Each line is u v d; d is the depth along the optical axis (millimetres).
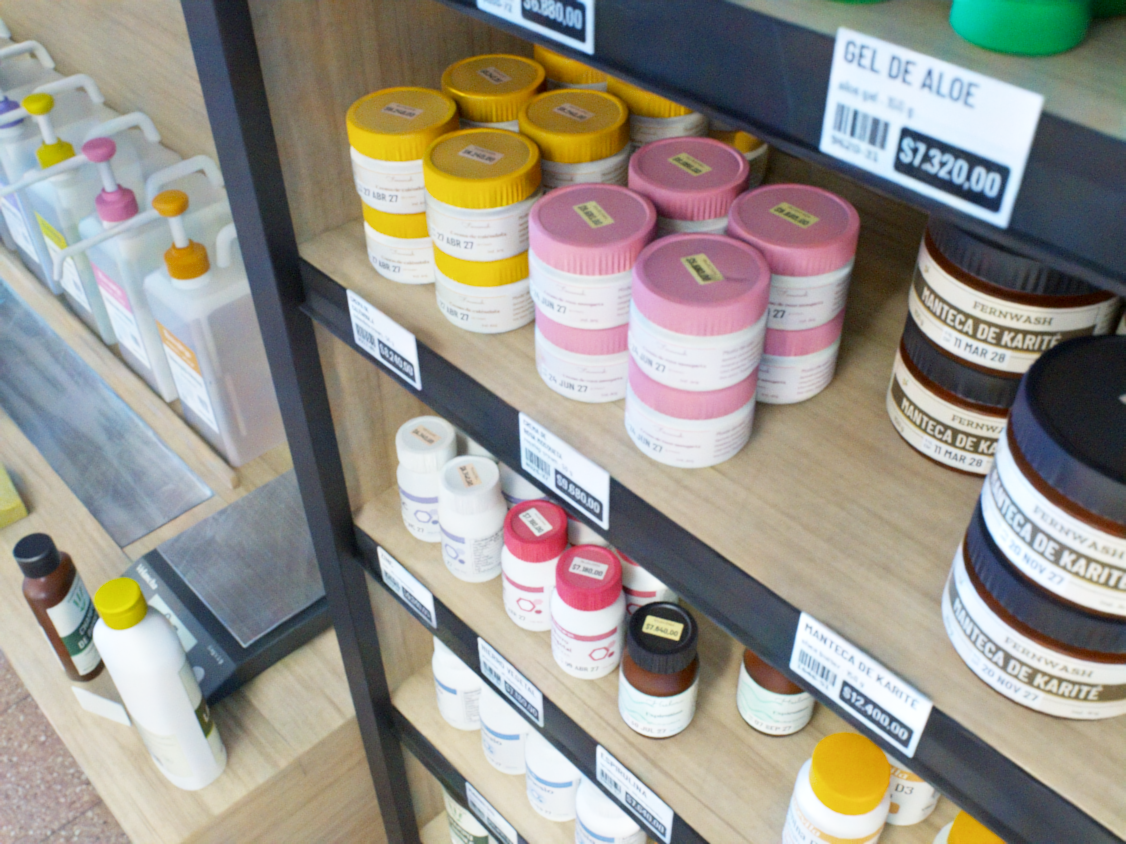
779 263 500
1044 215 291
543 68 643
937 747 433
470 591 780
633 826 822
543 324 547
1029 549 381
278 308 685
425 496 779
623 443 541
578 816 837
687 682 653
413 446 763
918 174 312
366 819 1255
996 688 423
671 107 618
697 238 503
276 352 725
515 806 915
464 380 583
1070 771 404
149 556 1234
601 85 661
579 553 690
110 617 910
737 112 353
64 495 1365
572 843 890
